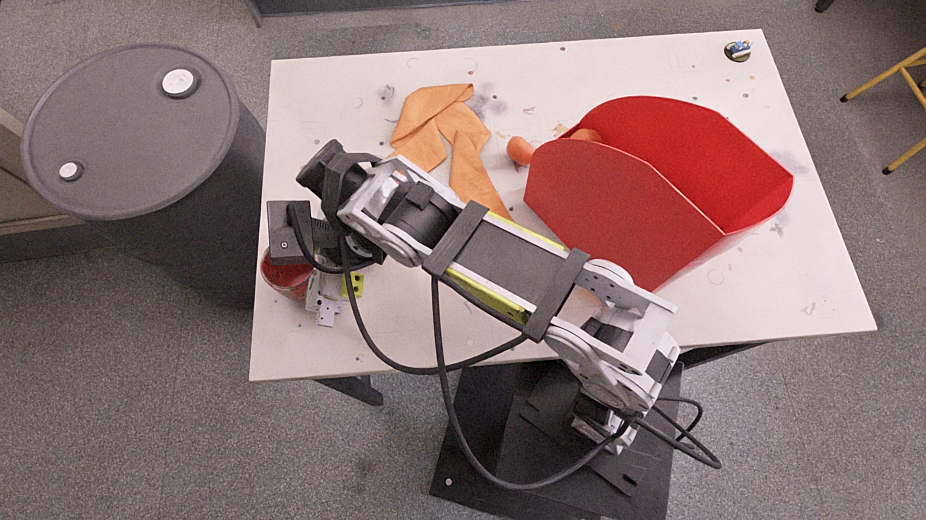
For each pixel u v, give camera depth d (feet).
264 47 6.820
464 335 2.397
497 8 7.071
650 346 1.236
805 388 5.181
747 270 2.515
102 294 5.554
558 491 2.483
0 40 6.869
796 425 5.050
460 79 2.947
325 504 4.794
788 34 6.895
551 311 1.305
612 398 1.436
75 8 7.078
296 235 1.628
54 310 5.488
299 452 4.962
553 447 2.556
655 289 2.078
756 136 2.802
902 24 6.958
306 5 6.906
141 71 3.668
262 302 2.457
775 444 4.985
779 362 5.277
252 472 4.897
